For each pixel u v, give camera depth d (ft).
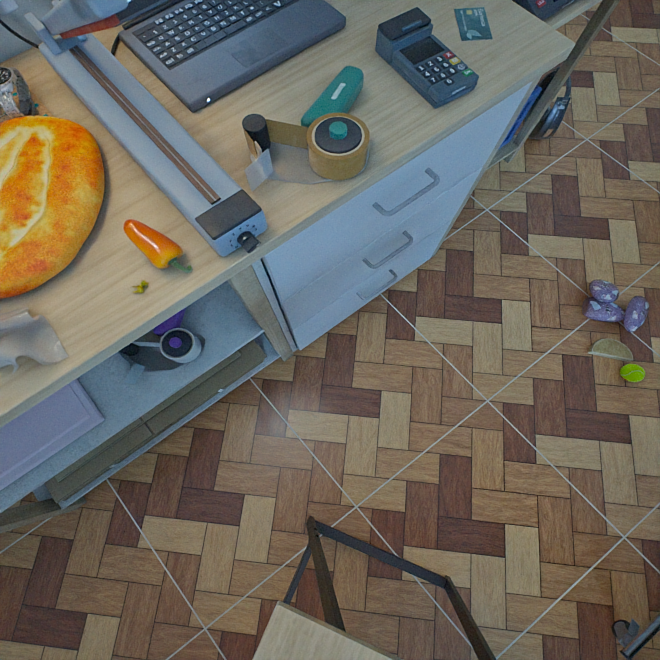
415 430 4.415
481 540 4.076
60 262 1.833
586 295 4.839
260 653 1.788
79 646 3.884
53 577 4.068
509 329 4.735
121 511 4.239
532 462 4.288
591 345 4.608
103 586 4.033
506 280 4.922
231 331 3.201
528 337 4.700
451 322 4.778
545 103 4.457
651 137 5.504
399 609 3.914
